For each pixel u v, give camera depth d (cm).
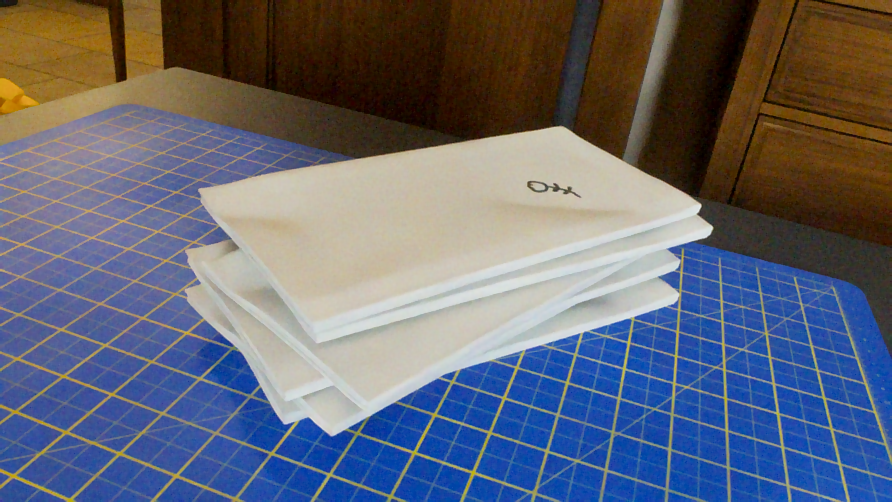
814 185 99.3
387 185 36.4
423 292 29.1
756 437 32.2
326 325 26.5
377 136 62.3
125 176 47.8
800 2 91.0
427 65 156.8
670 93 152.8
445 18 150.8
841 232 100.4
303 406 28.6
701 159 155.9
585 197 39.3
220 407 29.5
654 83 153.2
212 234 42.3
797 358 38.6
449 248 31.8
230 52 181.7
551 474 28.6
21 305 33.7
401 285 28.9
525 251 32.8
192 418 28.7
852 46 90.7
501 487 27.6
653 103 155.0
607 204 39.0
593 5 51.9
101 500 24.5
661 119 155.7
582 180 40.9
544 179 40.3
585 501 27.5
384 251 31.0
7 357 30.3
